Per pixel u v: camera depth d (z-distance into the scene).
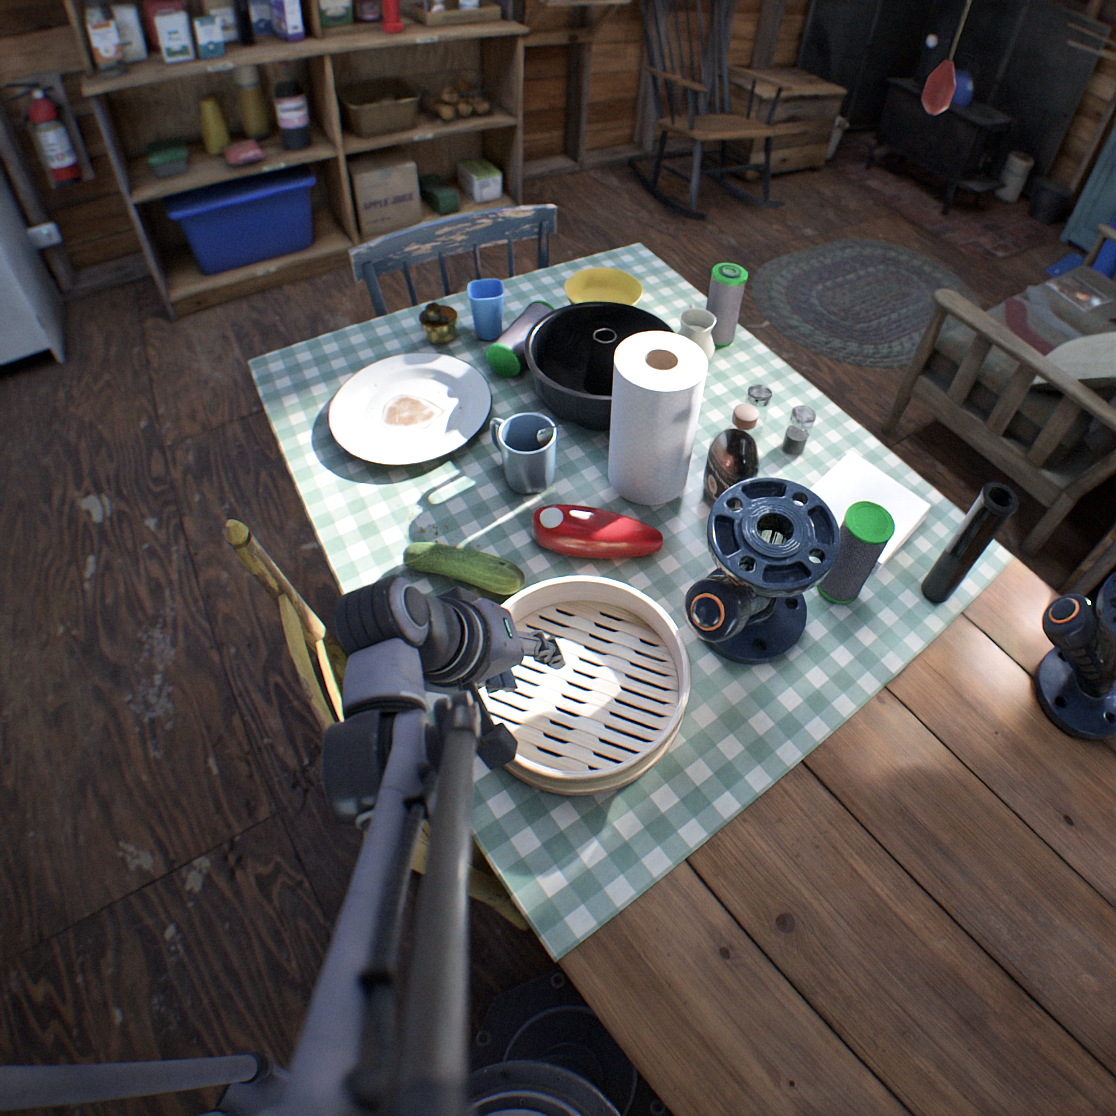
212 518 1.550
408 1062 0.104
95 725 1.109
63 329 1.866
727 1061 0.513
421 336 1.149
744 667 0.832
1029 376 1.860
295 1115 0.094
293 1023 0.871
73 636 1.220
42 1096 0.161
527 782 0.667
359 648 0.374
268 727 1.236
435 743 0.334
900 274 3.246
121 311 1.997
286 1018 0.873
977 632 0.941
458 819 0.210
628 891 0.613
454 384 1.069
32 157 1.712
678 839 0.663
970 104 3.735
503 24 2.310
